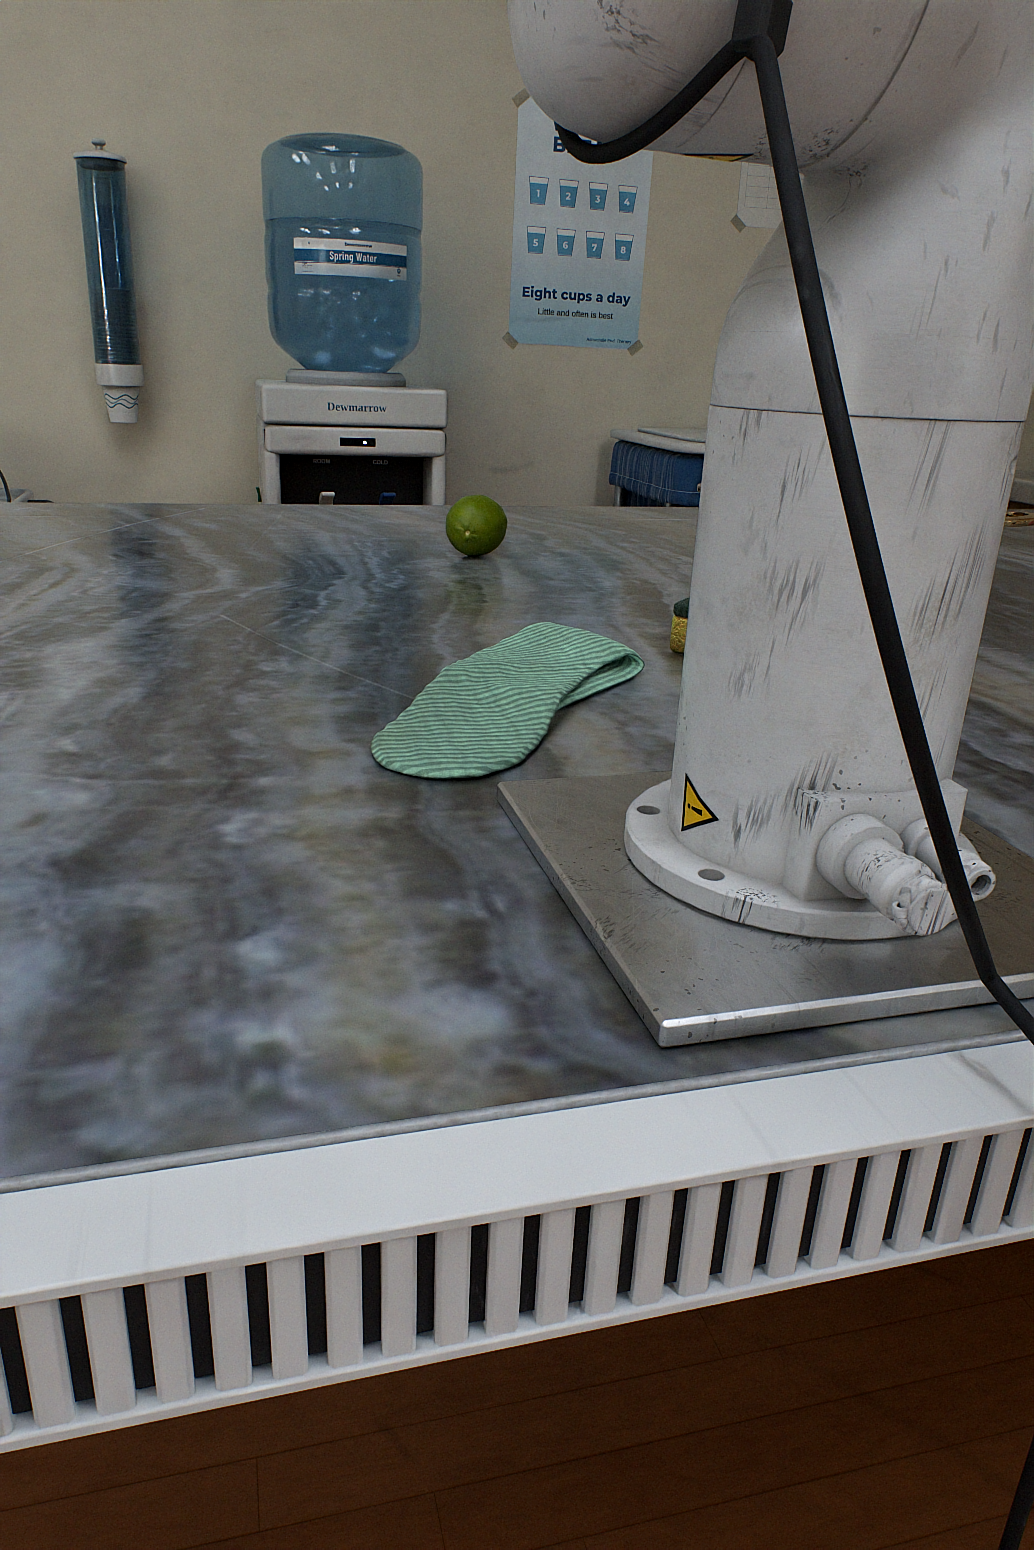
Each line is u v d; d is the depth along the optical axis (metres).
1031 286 0.287
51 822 0.414
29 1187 0.240
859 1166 0.271
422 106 1.967
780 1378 1.191
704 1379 1.186
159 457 2.070
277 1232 0.230
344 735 0.522
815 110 0.269
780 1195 0.265
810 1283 0.276
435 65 1.948
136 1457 1.076
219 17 1.840
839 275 0.288
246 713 0.547
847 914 0.330
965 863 0.314
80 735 0.507
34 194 1.865
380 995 0.311
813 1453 1.109
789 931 0.334
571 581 0.917
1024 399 0.305
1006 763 0.523
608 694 0.606
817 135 0.279
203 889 0.367
